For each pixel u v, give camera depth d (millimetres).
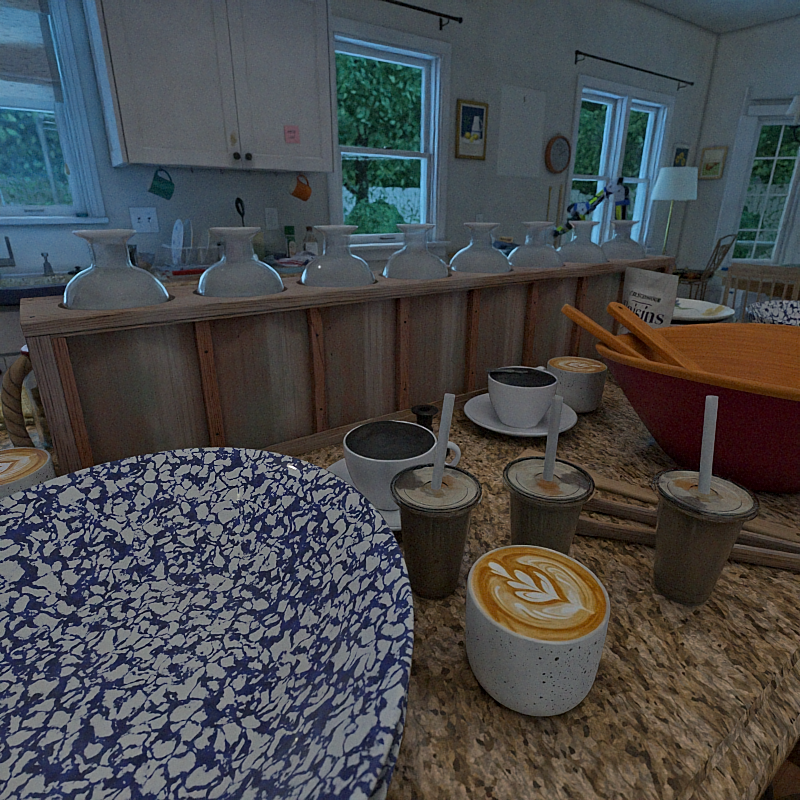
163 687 298
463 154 3408
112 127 2132
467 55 3223
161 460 446
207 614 352
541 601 300
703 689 319
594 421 719
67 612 351
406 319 664
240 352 550
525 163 3775
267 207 2768
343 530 370
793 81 4339
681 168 4441
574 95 3866
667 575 387
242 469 445
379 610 291
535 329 836
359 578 327
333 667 280
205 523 419
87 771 254
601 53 3905
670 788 265
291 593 356
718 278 5166
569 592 307
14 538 366
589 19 3734
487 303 751
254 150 2349
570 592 307
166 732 273
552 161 3889
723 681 325
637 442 655
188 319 499
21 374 485
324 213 2969
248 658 318
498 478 567
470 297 728
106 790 246
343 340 621
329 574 349
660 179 4582
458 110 3281
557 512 368
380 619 284
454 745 285
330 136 2531
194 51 2102
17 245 2195
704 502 363
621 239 2868
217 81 2182
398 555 319
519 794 262
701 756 280
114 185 2336
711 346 715
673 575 382
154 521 415
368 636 279
